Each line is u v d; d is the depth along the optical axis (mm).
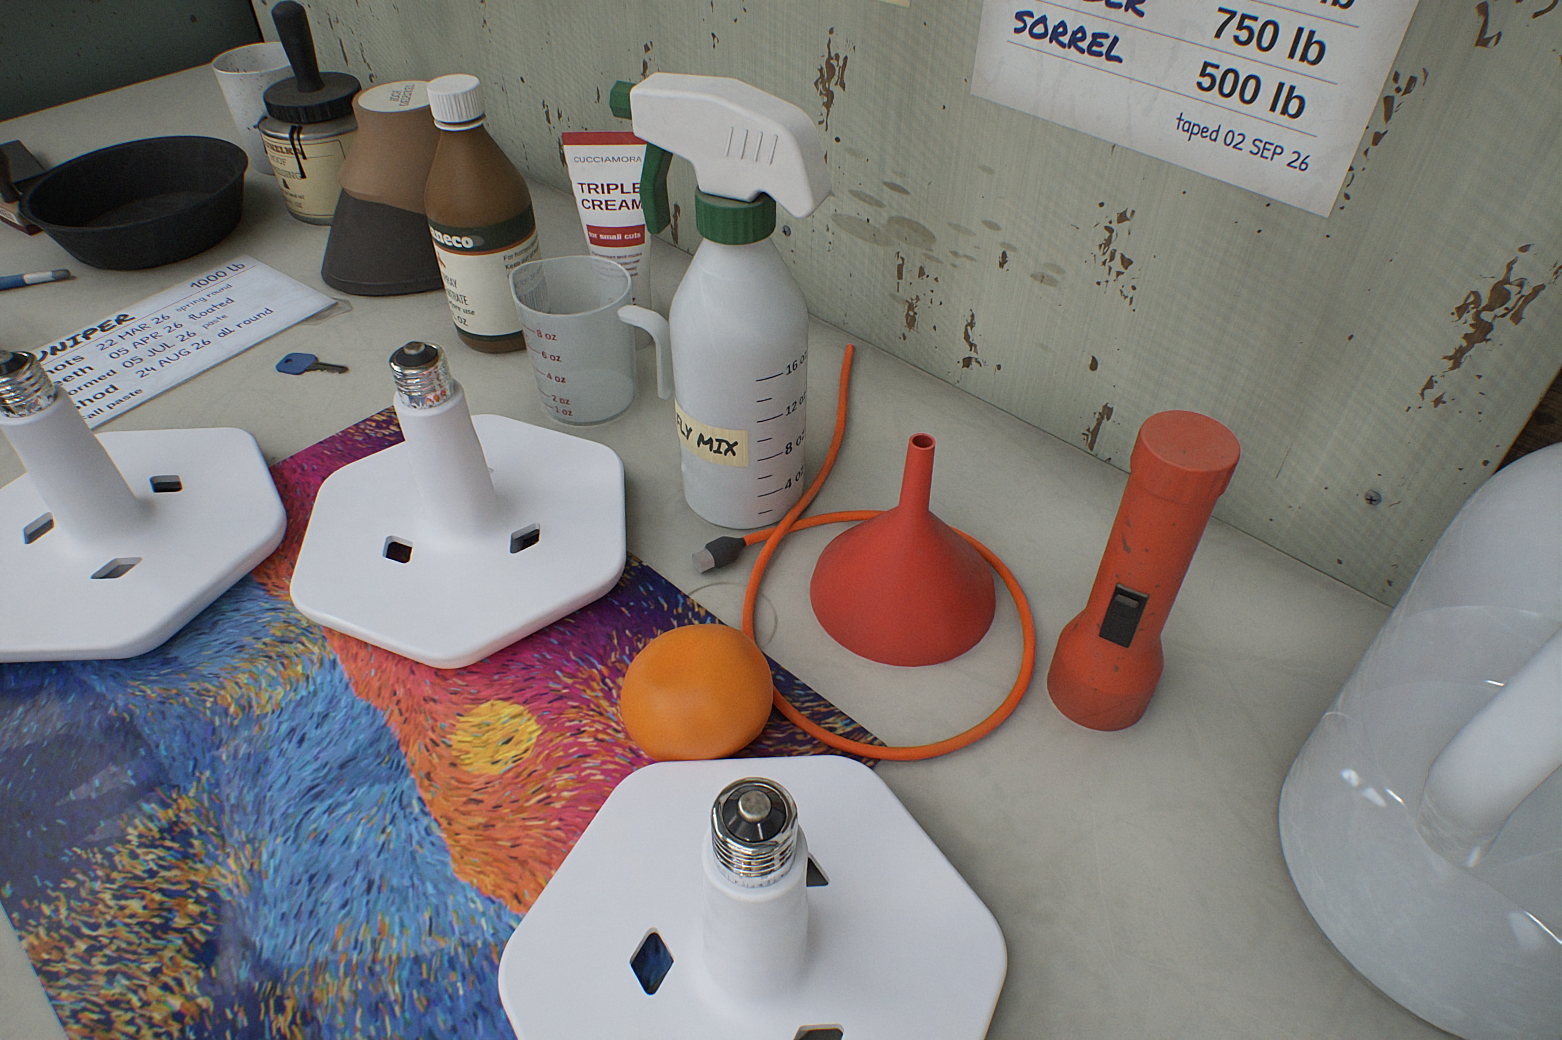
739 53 643
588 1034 345
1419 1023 368
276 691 479
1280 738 462
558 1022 347
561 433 589
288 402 651
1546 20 353
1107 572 418
